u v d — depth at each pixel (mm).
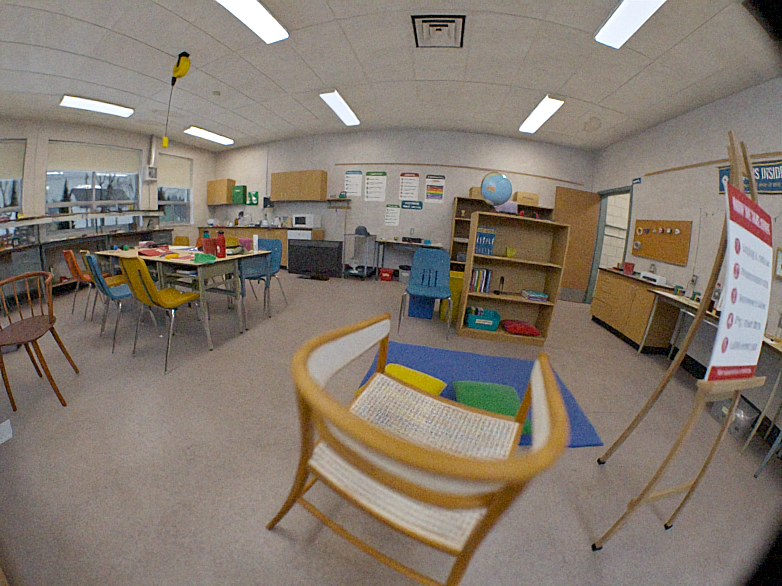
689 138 1027
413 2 1231
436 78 2373
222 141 4566
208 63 1935
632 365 1537
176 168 4590
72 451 579
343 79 2581
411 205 4531
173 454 809
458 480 231
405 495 326
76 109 1782
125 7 717
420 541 363
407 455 258
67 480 441
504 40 1446
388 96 2975
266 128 4237
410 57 2023
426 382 1344
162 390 1195
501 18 1185
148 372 1324
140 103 2374
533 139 3511
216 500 665
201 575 377
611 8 545
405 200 4541
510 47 1515
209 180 5532
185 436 926
